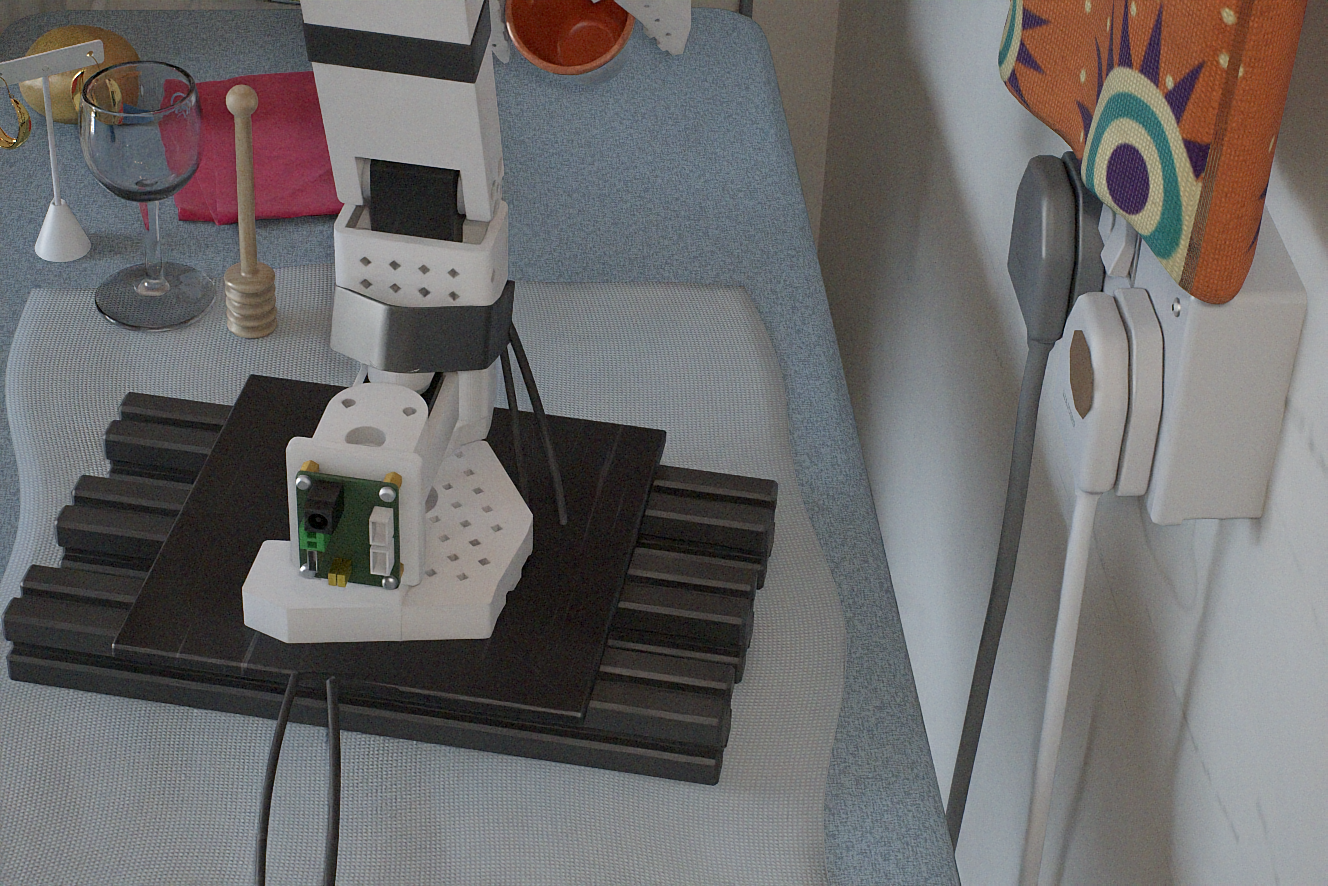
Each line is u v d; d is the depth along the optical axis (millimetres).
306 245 1198
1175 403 830
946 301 1355
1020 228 933
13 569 1019
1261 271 820
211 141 1255
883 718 975
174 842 913
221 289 1167
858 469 1091
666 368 1134
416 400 924
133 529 992
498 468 993
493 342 956
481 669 931
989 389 1259
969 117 1292
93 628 949
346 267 942
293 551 919
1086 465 853
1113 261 869
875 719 974
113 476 1046
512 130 1280
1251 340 819
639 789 941
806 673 990
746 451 1092
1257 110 734
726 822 930
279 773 941
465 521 970
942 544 1377
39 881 897
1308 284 811
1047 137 1136
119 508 1008
